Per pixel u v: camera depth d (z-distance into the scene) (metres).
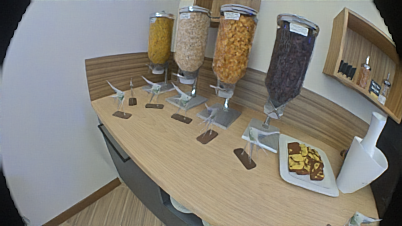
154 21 0.611
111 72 0.680
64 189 0.545
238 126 0.639
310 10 0.411
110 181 0.969
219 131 0.579
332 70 0.380
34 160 0.329
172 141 0.478
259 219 0.255
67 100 0.498
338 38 0.313
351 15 0.199
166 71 0.901
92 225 0.625
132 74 0.821
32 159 0.315
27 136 0.284
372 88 0.255
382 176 0.179
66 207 0.548
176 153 0.429
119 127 0.488
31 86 0.268
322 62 0.499
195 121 0.621
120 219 0.784
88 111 0.647
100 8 0.426
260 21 0.615
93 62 0.550
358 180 0.218
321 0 0.335
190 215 0.467
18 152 0.217
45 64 0.309
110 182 0.962
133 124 0.524
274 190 0.335
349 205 0.223
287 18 0.294
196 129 0.567
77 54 0.456
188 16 0.484
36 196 0.302
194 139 0.507
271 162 0.444
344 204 0.236
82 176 0.695
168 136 0.498
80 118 0.608
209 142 0.505
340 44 0.298
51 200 0.423
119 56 0.678
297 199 0.300
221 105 0.783
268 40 0.641
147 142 0.449
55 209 0.443
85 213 0.684
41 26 0.193
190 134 0.531
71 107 0.533
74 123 0.577
